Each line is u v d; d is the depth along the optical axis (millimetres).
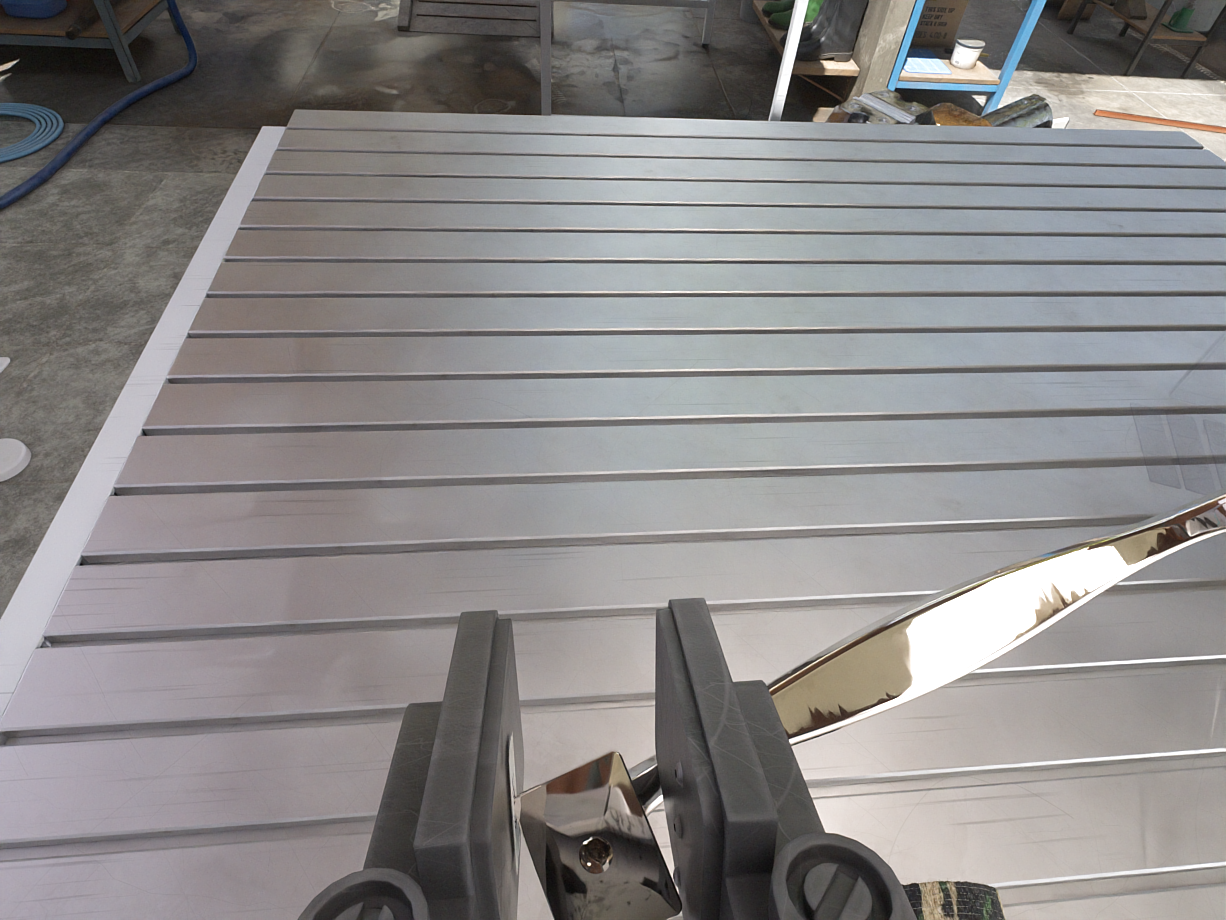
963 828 397
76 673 424
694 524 526
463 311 676
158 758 395
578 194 836
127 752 396
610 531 517
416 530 507
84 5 3078
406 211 788
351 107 2998
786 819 78
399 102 3063
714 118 3152
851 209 852
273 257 717
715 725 80
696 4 3566
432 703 97
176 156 2640
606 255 754
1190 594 511
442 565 489
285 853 369
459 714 83
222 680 427
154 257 2217
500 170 862
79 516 501
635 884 88
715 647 93
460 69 3334
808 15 3392
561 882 88
